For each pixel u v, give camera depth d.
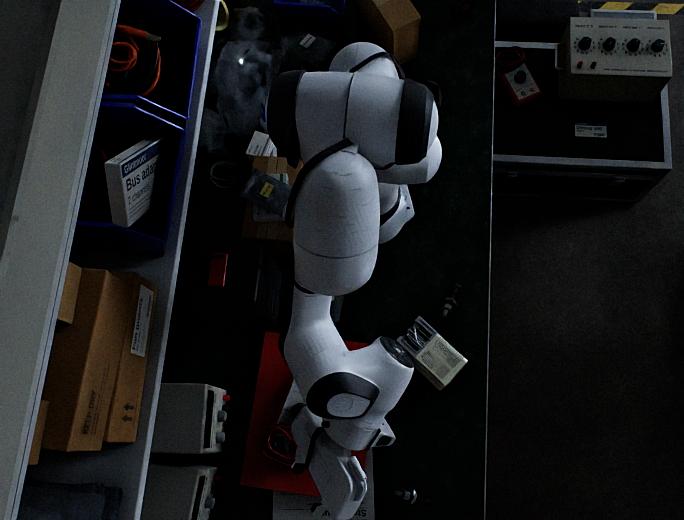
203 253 1.186
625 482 2.009
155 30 0.978
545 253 2.222
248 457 1.296
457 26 1.565
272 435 1.240
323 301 0.956
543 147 2.018
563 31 2.141
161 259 0.928
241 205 1.472
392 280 1.404
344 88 0.752
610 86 1.949
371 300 1.395
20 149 0.276
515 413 2.085
